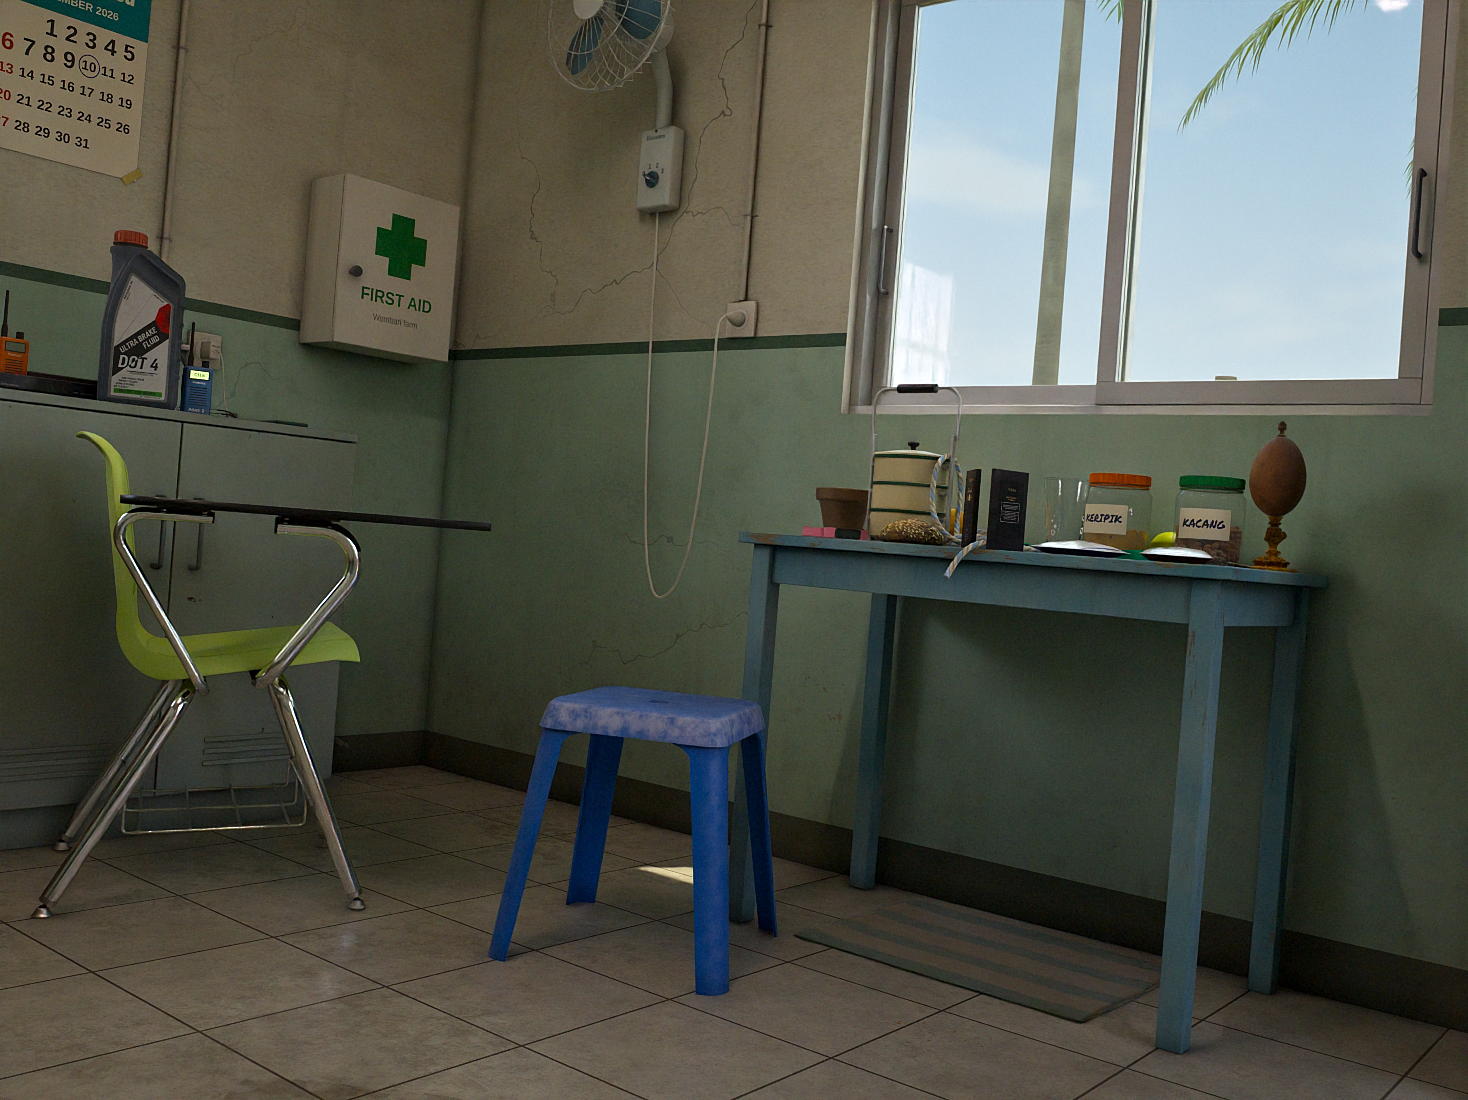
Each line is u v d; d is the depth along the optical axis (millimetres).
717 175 3287
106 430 2682
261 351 3409
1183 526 2299
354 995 1981
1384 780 2286
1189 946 1996
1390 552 2298
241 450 2912
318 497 3067
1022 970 2345
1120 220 2674
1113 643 2601
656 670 3331
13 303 2939
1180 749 2018
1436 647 2246
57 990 1900
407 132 3709
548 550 3591
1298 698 2331
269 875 2588
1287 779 2314
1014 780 2716
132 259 2777
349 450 3123
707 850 2137
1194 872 1996
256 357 3399
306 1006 1921
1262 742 2416
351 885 2406
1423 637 2259
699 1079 1773
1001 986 2243
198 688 2292
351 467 3130
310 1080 1671
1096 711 2615
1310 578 2260
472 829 3115
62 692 2645
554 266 3632
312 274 3465
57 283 3010
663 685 3314
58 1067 1646
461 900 2524
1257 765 2420
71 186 3020
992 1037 2013
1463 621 2223
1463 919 2199
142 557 2755
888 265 3054
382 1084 1678
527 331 3686
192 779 2868
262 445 2950
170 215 3186
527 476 3656
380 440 3702
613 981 2136
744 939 2418
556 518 3578
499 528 3717
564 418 3578
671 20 3289
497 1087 1697
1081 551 2187
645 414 3397
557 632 3554
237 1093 1617
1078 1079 1871
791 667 3075
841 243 3047
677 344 3341
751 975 2219
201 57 3237
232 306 3340
